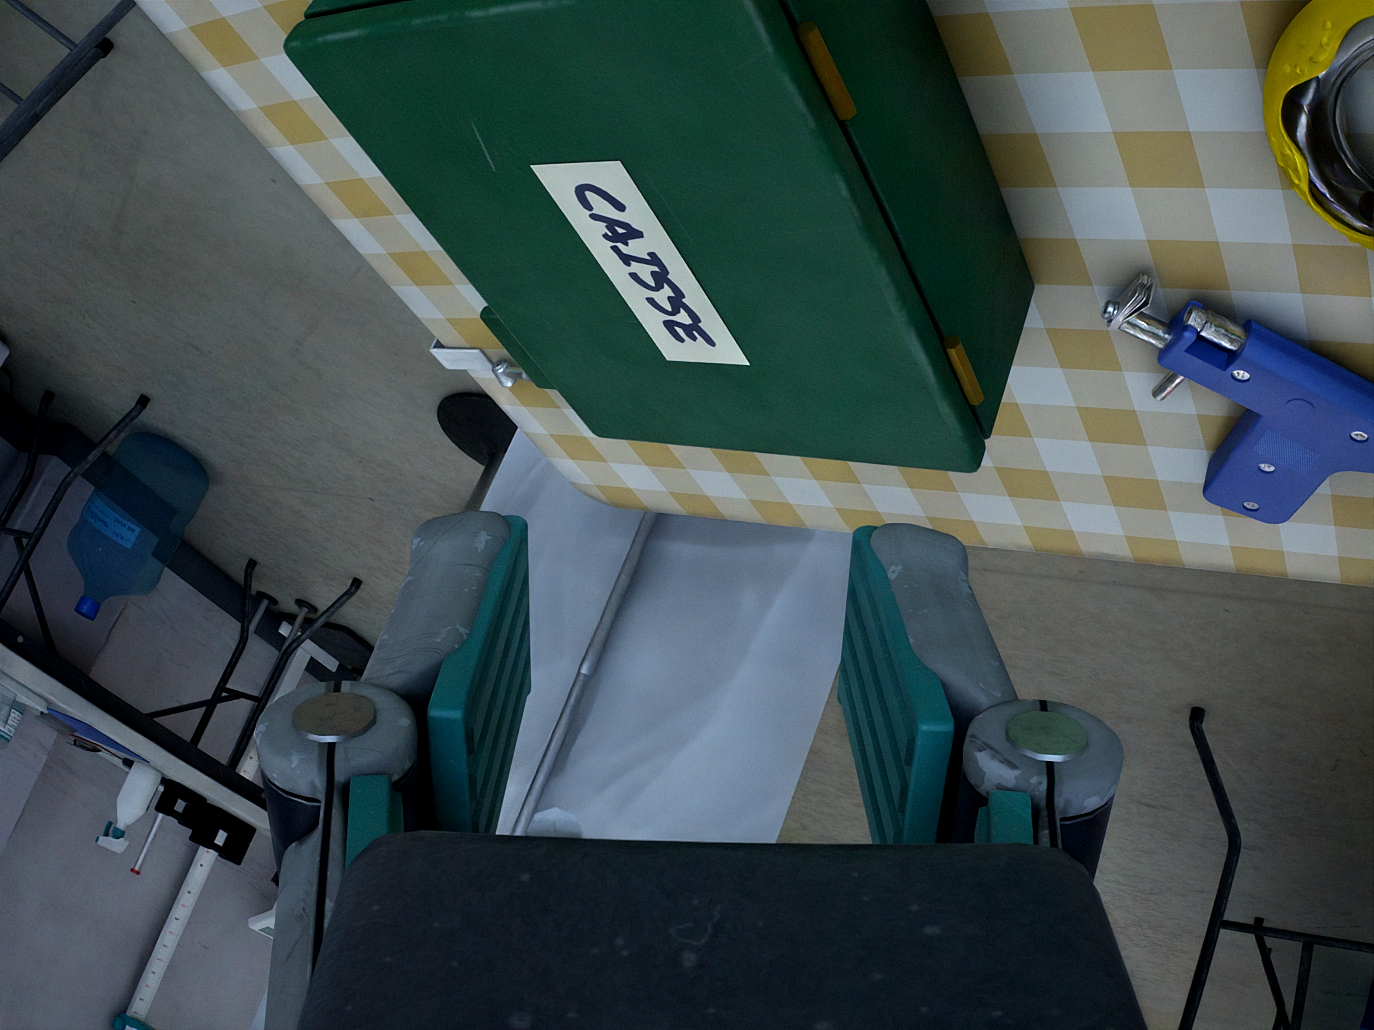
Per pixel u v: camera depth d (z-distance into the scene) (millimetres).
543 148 367
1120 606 2297
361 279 2269
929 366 394
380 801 114
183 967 4291
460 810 132
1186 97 364
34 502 3527
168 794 3360
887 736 140
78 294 2780
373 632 4268
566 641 1706
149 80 1944
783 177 342
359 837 110
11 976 3722
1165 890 3686
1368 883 3072
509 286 438
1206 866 3372
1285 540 542
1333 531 522
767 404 445
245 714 4482
